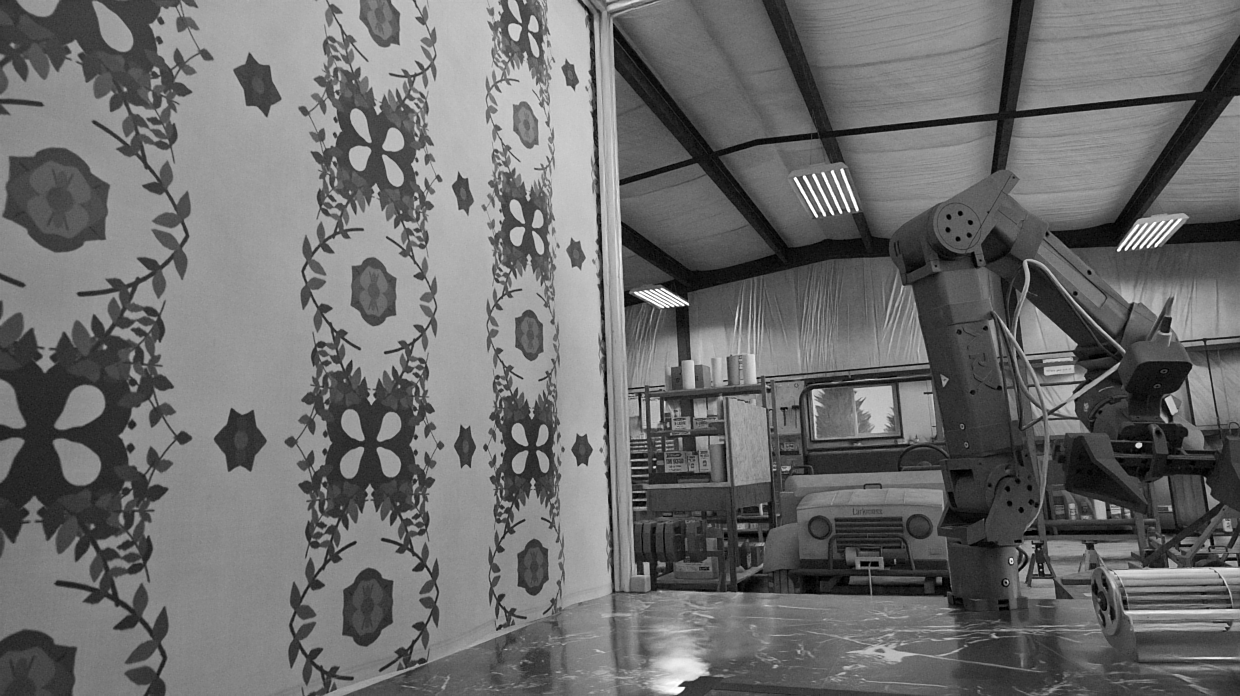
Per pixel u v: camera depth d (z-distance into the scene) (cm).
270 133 52.0
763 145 788.7
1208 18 522.1
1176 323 957.8
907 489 465.3
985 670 51.2
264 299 50.2
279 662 48.5
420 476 61.7
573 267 92.8
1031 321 1023.7
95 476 38.6
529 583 76.2
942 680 49.3
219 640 44.2
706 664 56.0
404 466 60.4
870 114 695.6
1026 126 705.9
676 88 656.4
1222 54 573.0
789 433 1093.3
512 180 81.6
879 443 1081.9
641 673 54.2
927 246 76.4
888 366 1066.6
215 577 44.4
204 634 43.3
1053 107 619.9
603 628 70.7
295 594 50.2
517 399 78.1
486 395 73.5
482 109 77.9
